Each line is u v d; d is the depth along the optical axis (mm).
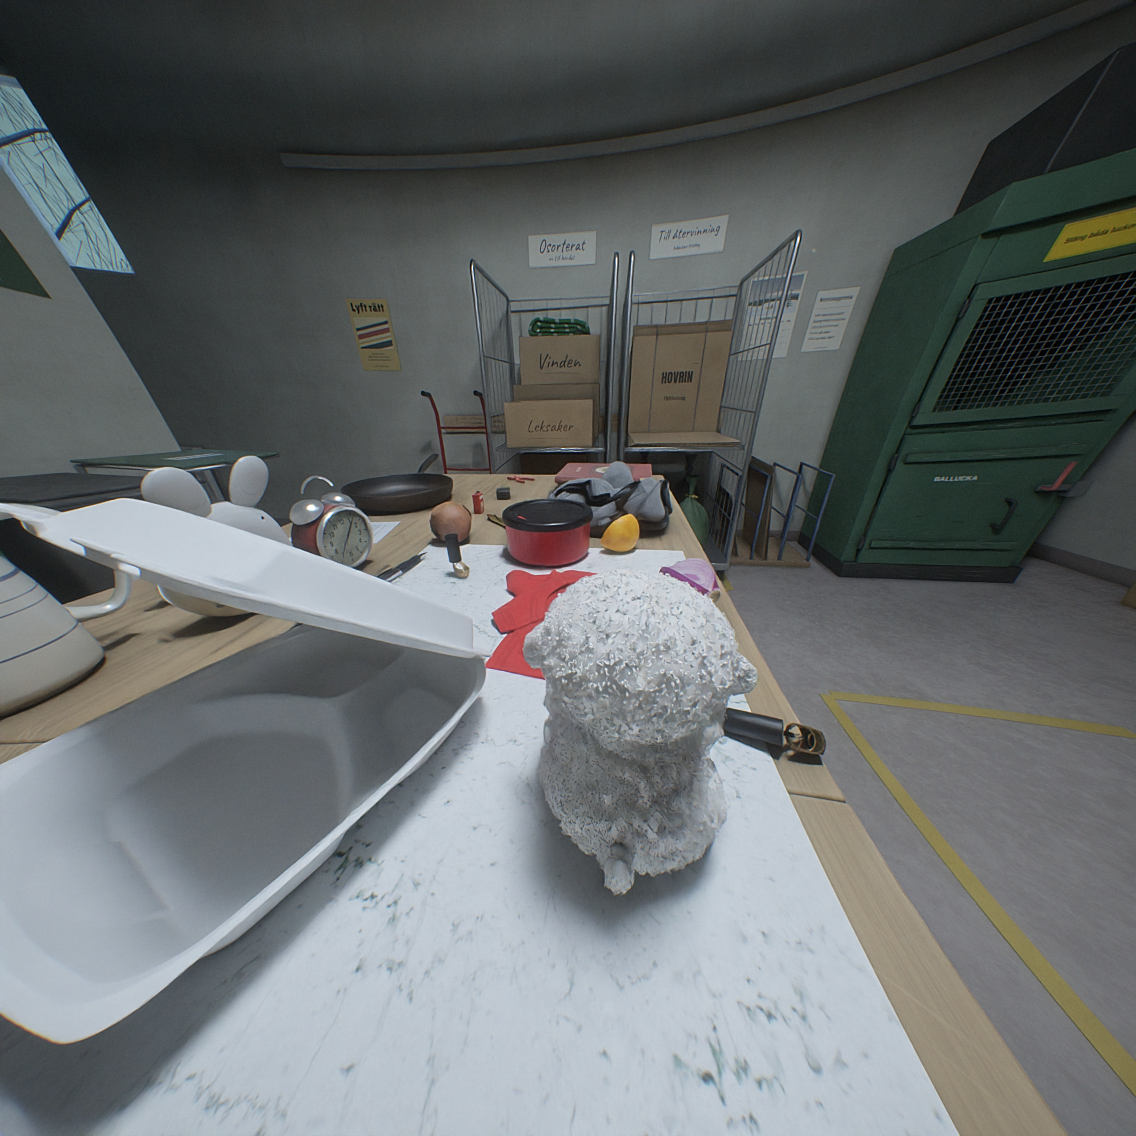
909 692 1577
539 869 225
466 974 191
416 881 222
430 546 684
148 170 2600
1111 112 1756
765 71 2096
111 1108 178
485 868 226
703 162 2221
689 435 2352
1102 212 1776
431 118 2295
